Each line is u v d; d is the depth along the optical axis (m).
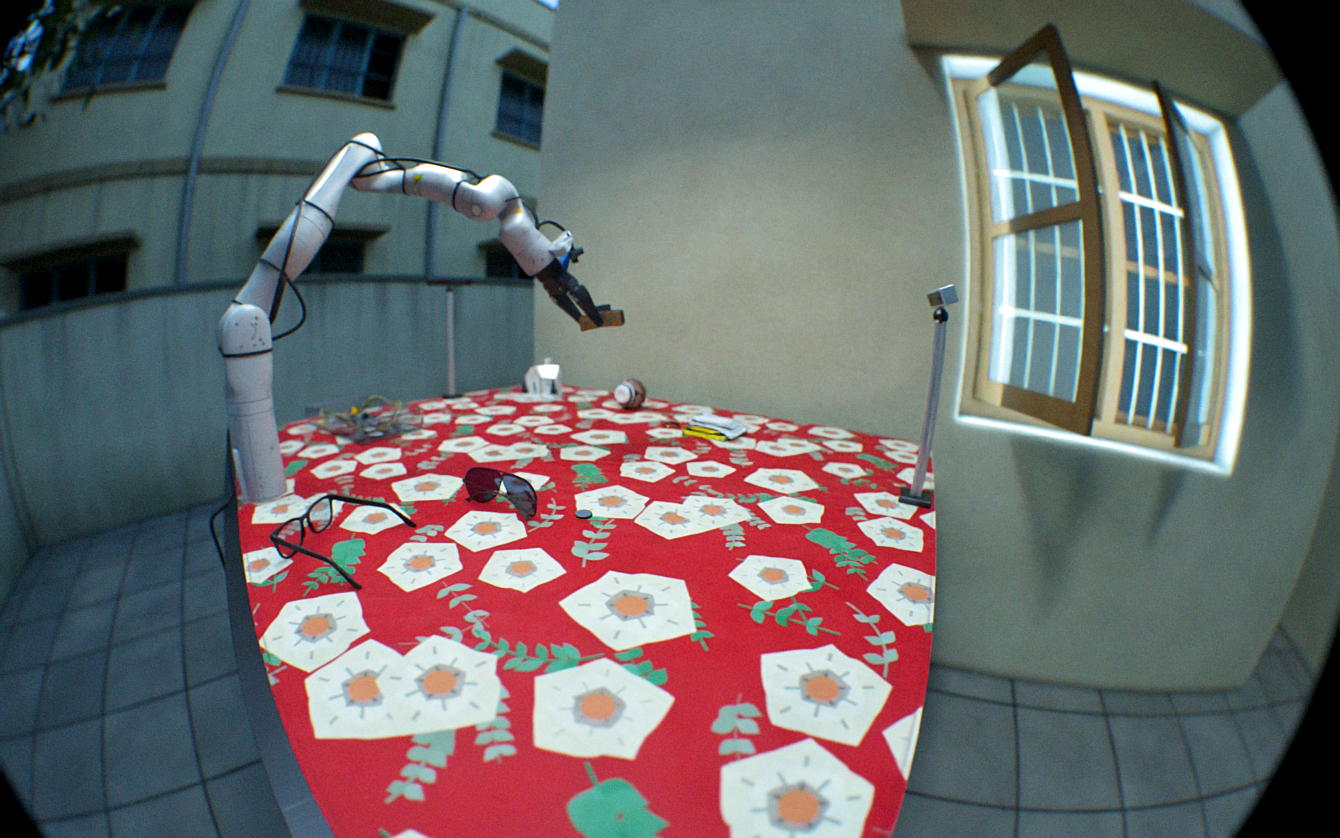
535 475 0.741
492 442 0.931
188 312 1.660
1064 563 0.824
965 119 0.878
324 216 0.561
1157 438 0.639
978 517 1.015
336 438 0.896
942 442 1.069
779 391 1.369
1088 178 0.467
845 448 0.945
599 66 1.530
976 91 0.782
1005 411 1.013
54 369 0.756
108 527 1.165
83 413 1.007
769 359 1.371
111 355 1.179
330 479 0.645
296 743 0.168
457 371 3.686
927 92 0.852
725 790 0.191
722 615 0.378
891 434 1.165
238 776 0.480
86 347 0.986
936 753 0.751
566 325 1.892
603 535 0.537
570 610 0.382
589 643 0.336
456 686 0.268
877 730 0.220
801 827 0.156
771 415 1.400
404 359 3.220
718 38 1.196
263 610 0.289
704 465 0.821
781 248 1.273
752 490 0.696
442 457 0.811
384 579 0.392
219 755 0.503
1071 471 0.807
